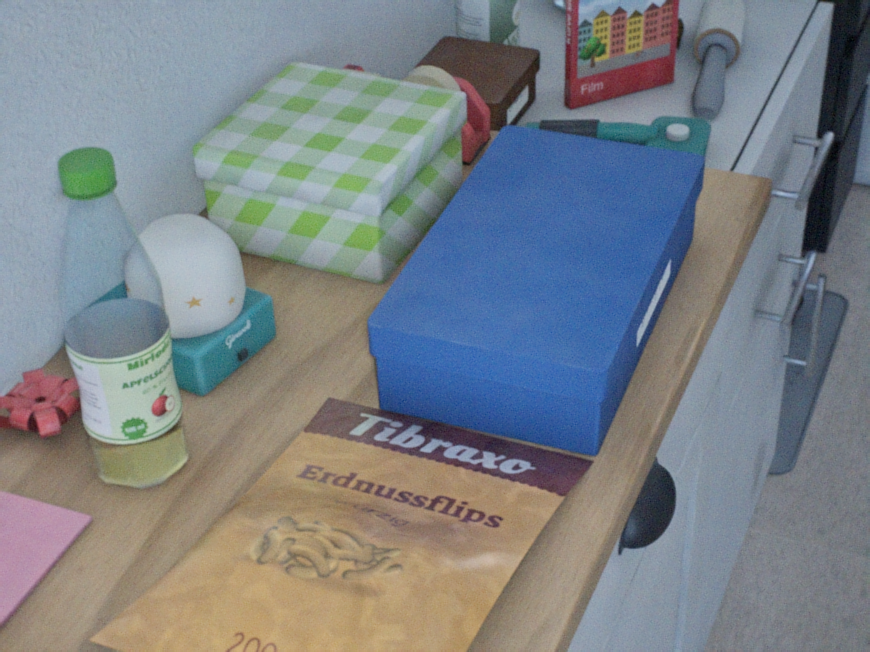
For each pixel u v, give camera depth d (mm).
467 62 1614
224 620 831
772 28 1797
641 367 1103
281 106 1253
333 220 1184
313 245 1208
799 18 1818
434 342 1011
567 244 1097
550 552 951
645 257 1081
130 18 1148
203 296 1064
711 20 1703
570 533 964
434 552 874
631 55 1642
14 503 998
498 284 1058
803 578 2165
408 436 1037
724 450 1761
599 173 1179
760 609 2119
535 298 1043
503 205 1144
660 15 1631
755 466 2082
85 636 905
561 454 1025
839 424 2441
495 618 907
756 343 1831
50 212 1103
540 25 1824
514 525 945
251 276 1217
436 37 1740
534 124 1571
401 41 1646
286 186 1180
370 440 1029
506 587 927
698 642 1898
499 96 1547
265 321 1125
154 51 1189
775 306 1928
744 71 1708
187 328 1075
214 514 989
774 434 2223
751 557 2202
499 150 1213
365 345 1136
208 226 1078
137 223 1218
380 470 994
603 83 1645
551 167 1189
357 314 1169
